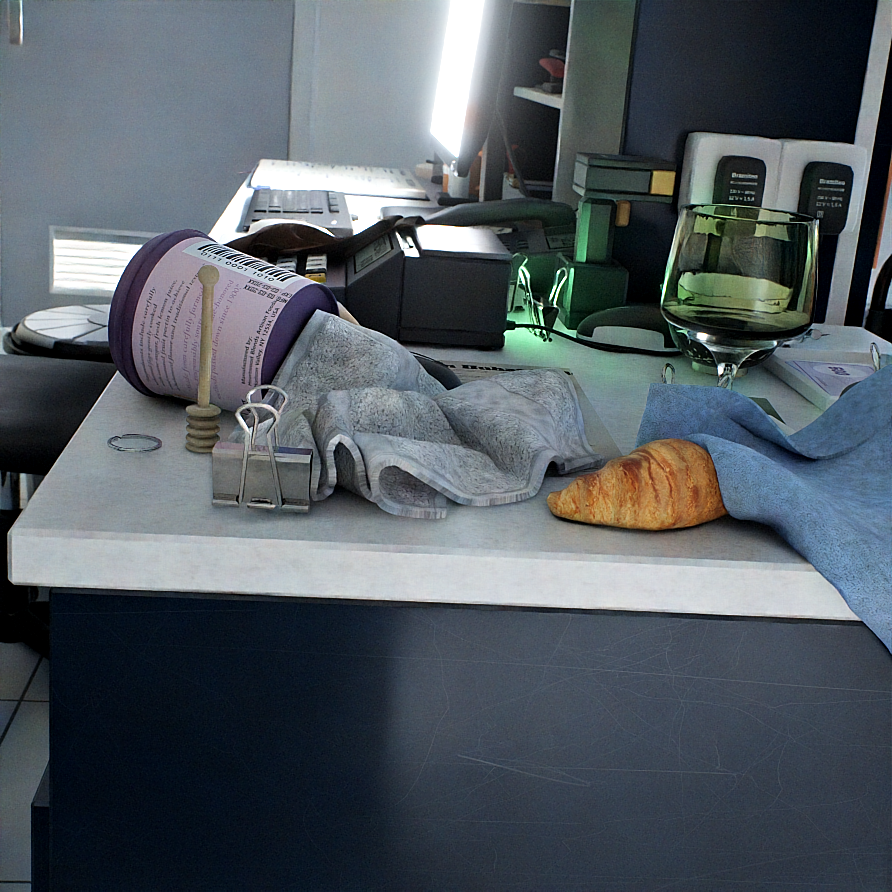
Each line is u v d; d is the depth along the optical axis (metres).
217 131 4.251
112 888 0.716
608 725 0.711
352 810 0.714
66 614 0.671
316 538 0.677
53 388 1.977
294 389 0.849
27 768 1.839
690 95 1.311
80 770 0.695
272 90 4.228
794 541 0.710
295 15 4.169
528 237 1.514
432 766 0.710
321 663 0.689
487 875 0.731
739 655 0.705
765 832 0.737
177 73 4.193
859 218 1.358
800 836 0.739
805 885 0.748
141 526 0.674
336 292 1.108
